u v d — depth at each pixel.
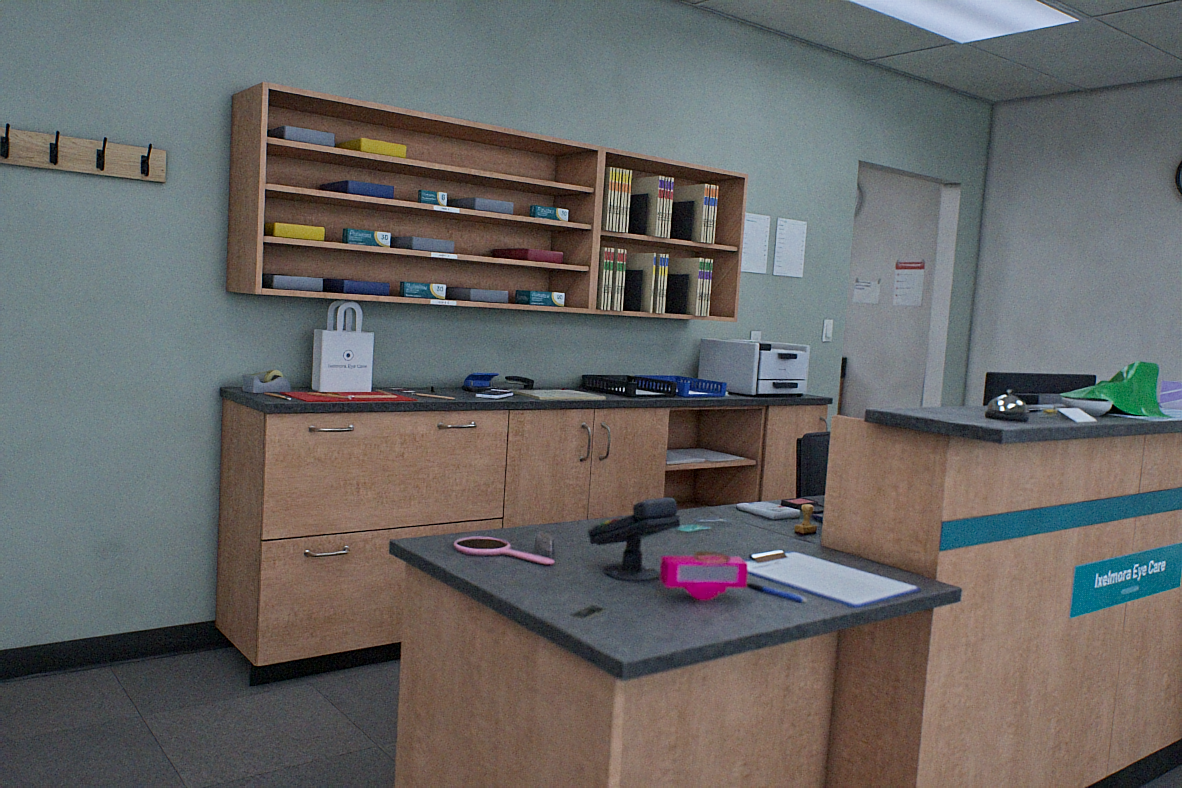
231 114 3.184
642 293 3.985
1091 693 2.471
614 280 3.833
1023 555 2.192
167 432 3.172
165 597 3.224
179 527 3.227
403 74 3.532
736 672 1.996
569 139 3.999
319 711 2.896
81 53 2.910
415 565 1.936
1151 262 5.096
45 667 3.025
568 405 3.579
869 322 6.504
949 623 2.037
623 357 4.295
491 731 1.745
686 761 1.934
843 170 5.049
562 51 3.933
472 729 1.799
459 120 3.353
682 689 1.906
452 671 1.858
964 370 5.919
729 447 4.422
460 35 3.653
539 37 3.861
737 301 4.259
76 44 2.899
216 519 3.298
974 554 2.067
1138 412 2.329
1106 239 5.278
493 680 1.740
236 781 2.459
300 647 3.065
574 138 4.013
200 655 3.269
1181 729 2.851
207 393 3.236
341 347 3.307
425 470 3.266
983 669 2.140
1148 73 4.947
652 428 3.859
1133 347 5.168
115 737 2.651
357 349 3.342
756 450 4.291
